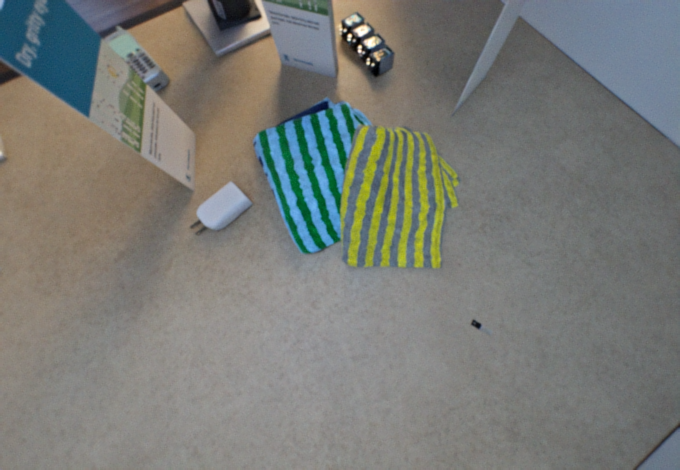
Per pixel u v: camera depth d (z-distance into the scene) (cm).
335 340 30.4
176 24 45.7
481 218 34.5
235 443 27.7
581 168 36.3
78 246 34.3
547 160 36.8
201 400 28.9
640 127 38.1
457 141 37.9
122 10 173.6
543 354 29.6
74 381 29.7
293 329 30.9
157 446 27.7
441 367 29.4
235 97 40.9
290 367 29.7
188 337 30.8
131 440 27.9
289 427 28.0
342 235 30.6
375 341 30.3
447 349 30.0
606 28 36.6
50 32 20.1
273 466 27.0
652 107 37.1
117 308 31.9
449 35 43.9
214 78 42.1
